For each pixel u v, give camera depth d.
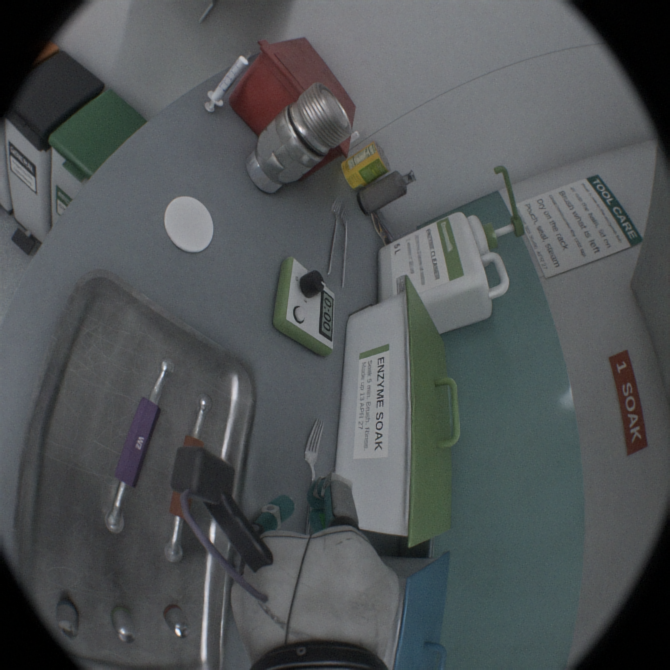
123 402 0.147
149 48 0.344
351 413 0.339
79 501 0.099
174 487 0.083
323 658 0.052
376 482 0.272
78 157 0.320
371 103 0.502
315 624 0.068
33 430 0.078
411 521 0.220
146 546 0.129
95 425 0.125
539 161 0.481
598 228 0.345
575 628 0.127
